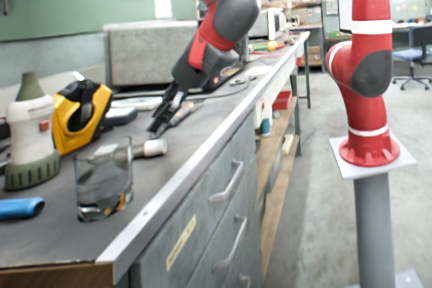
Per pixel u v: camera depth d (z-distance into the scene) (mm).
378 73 698
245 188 874
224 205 713
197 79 576
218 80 1103
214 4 579
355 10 722
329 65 846
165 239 472
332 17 5529
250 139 952
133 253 385
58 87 987
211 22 565
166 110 543
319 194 1774
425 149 2231
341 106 3281
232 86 1133
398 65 5181
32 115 525
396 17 5565
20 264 354
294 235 1466
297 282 1214
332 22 5527
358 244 925
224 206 712
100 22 1231
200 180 608
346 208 1638
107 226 411
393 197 1707
